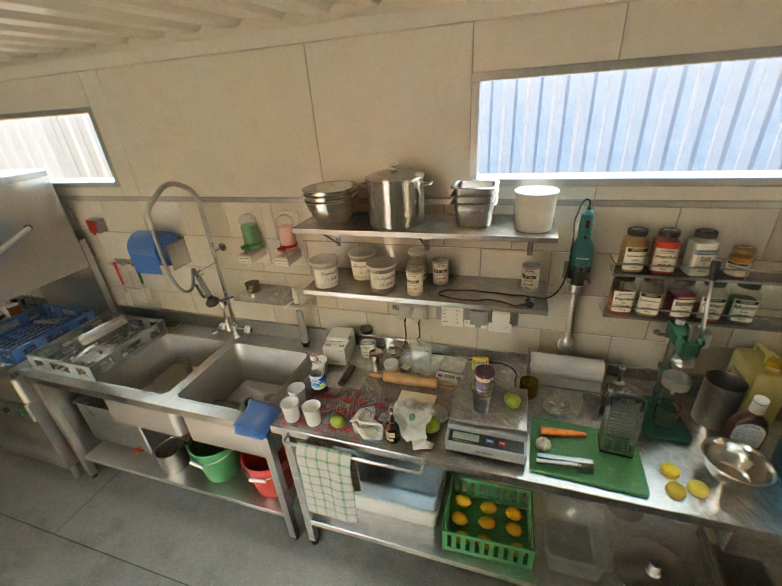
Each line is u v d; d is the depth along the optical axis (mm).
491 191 1443
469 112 1529
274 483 1932
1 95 2214
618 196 1505
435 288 1751
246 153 1909
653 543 1787
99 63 1880
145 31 1676
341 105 1666
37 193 2236
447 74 1492
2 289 2118
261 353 2320
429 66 1498
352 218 1770
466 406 1577
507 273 1784
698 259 1433
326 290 1809
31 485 2588
